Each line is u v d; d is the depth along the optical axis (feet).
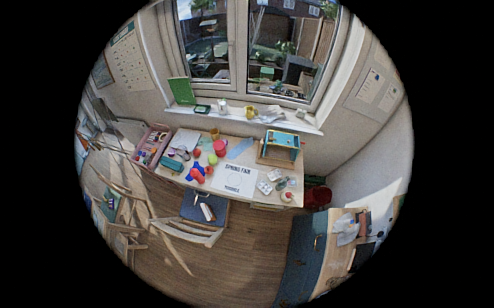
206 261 3.263
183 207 3.064
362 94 1.570
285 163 2.968
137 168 5.214
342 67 1.628
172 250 3.336
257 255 3.479
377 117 1.762
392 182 1.335
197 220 2.899
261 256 3.452
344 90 1.699
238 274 3.016
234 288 2.613
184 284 2.456
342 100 1.872
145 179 4.932
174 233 1.699
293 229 3.563
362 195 2.297
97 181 4.318
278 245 3.674
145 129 3.907
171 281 2.401
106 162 5.190
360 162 2.709
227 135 3.480
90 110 4.647
